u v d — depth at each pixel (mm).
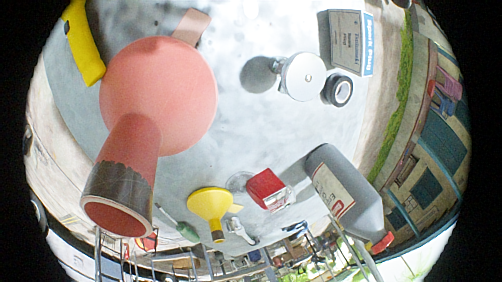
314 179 279
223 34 139
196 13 113
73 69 83
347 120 283
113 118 91
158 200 251
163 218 288
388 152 2829
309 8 139
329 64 197
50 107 404
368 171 2806
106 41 93
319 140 287
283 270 9912
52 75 59
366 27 109
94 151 155
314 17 148
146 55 104
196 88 137
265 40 156
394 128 2191
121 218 63
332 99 212
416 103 1645
